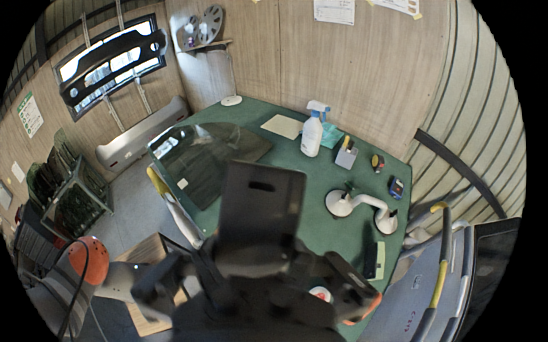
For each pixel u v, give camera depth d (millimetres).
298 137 789
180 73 1831
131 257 535
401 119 537
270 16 642
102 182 1461
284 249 117
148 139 1612
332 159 668
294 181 121
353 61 554
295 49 717
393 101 524
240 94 1293
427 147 561
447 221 225
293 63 789
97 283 164
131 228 1198
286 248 117
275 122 898
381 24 331
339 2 375
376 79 528
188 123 987
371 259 323
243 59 1009
